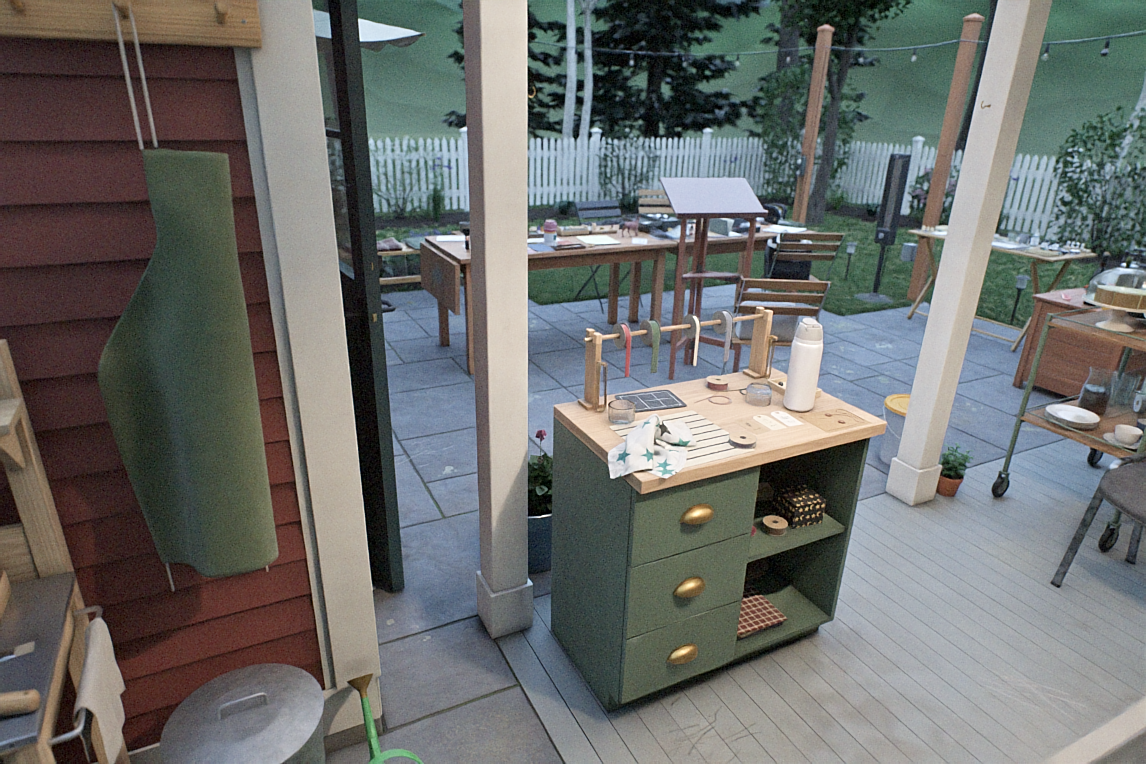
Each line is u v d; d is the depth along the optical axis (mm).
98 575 1464
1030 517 3037
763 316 2201
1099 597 2548
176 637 1587
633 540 1726
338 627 1744
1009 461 3115
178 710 1488
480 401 2045
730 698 2077
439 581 2546
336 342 1496
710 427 1912
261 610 1659
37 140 1171
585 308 5897
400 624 2335
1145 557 2783
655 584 1817
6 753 1001
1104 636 2359
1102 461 3537
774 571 2483
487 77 1670
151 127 1171
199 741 1405
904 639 2324
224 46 1217
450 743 1911
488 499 2120
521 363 1982
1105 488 2380
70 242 1242
